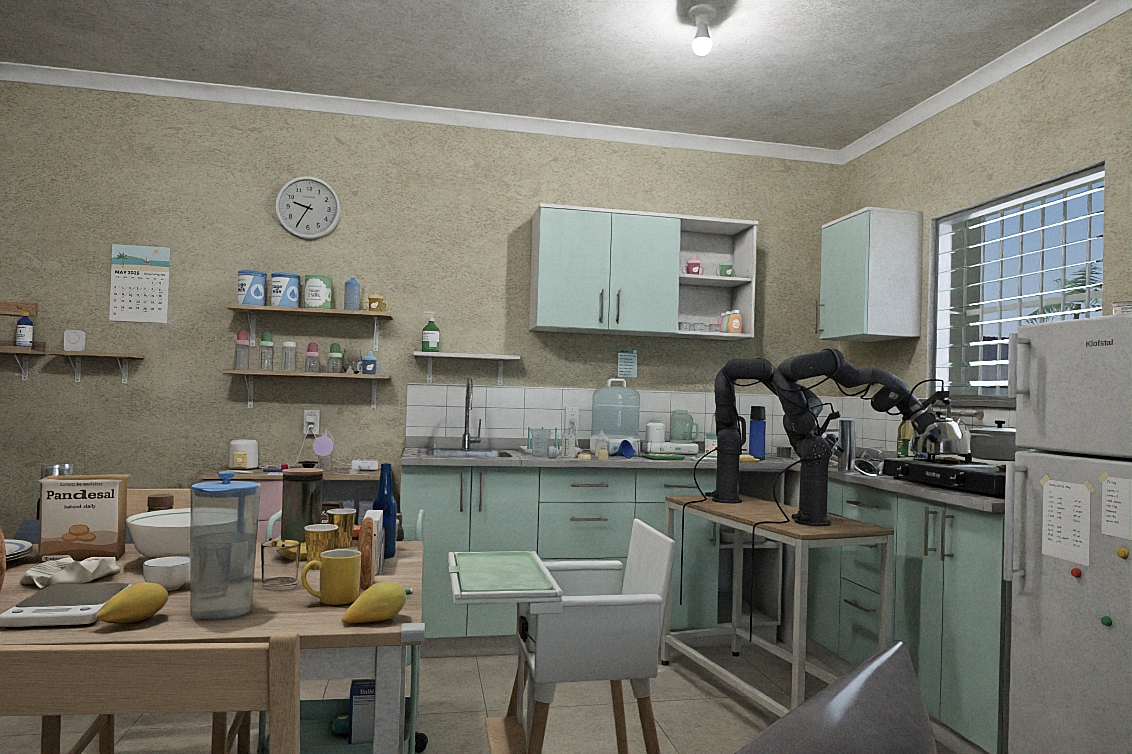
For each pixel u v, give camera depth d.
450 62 3.163
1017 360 2.145
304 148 3.594
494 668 3.091
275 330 3.562
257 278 3.405
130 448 3.430
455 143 3.740
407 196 3.691
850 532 2.453
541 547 3.246
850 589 3.005
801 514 2.590
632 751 2.401
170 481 3.463
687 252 3.976
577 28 2.837
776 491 3.541
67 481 1.692
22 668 0.870
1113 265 2.501
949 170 3.315
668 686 2.954
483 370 3.760
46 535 1.678
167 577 1.474
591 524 3.292
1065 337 1.984
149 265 3.448
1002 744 2.221
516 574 1.720
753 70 3.151
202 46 3.080
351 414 3.629
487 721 1.804
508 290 3.788
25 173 3.351
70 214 3.387
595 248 3.593
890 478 2.868
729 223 3.761
